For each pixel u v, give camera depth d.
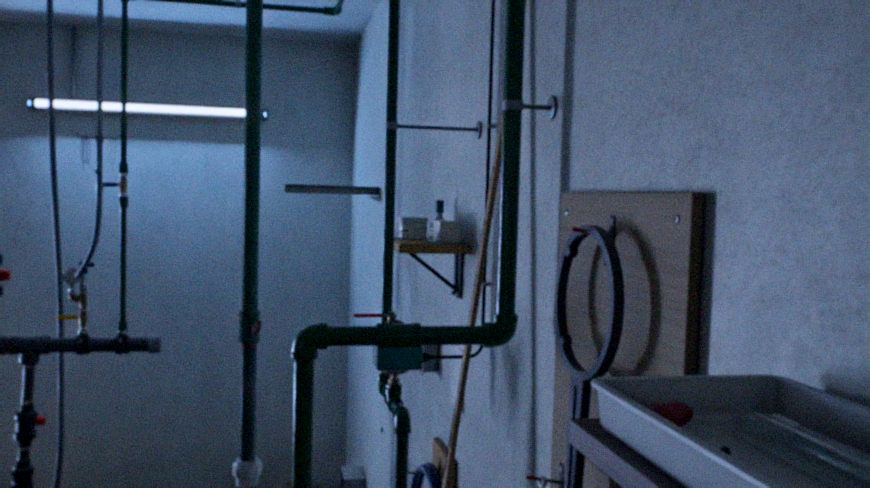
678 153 0.927
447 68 2.165
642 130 1.018
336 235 4.675
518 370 1.506
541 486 1.215
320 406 4.717
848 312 0.651
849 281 0.650
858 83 0.644
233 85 4.510
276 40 4.542
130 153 4.424
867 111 0.634
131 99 4.408
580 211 1.170
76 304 4.416
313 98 4.602
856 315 0.642
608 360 0.981
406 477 1.561
